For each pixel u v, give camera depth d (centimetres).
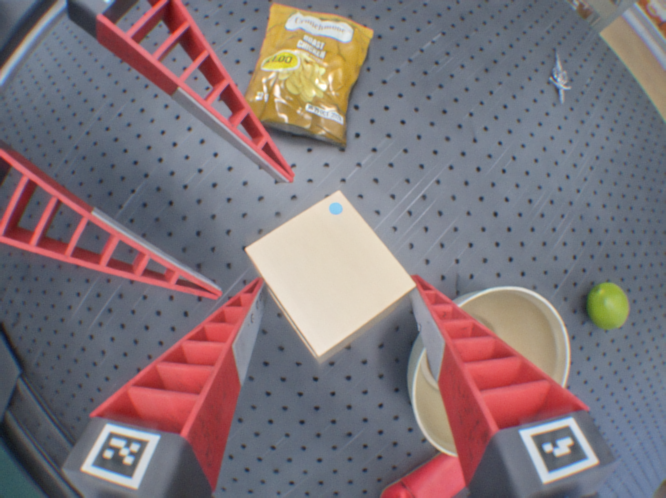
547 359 30.1
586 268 38.6
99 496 5.9
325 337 16.0
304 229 17.9
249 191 37.4
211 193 37.3
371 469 36.5
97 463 6.1
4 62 7.2
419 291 16.6
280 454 36.2
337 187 37.8
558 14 40.6
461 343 12.0
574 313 38.4
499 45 39.6
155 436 7.3
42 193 36.3
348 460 36.7
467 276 37.9
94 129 37.0
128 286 36.4
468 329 13.6
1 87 7.7
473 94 39.0
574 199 38.9
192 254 36.9
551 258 38.4
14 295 35.5
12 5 5.7
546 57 39.9
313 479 36.2
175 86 12.1
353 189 37.8
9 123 36.4
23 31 7.1
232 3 38.4
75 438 35.0
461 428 9.8
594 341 38.3
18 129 36.5
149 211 36.9
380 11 39.1
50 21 8.0
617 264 38.9
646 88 118.4
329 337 16.0
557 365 28.4
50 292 35.9
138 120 37.3
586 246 38.7
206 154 37.4
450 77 39.8
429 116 38.6
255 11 38.9
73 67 37.2
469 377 9.9
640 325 38.7
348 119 38.2
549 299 38.2
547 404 9.1
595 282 38.6
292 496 36.0
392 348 37.3
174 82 11.8
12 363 32.5
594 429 6.7
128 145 37.1
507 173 38.6
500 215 38.4
